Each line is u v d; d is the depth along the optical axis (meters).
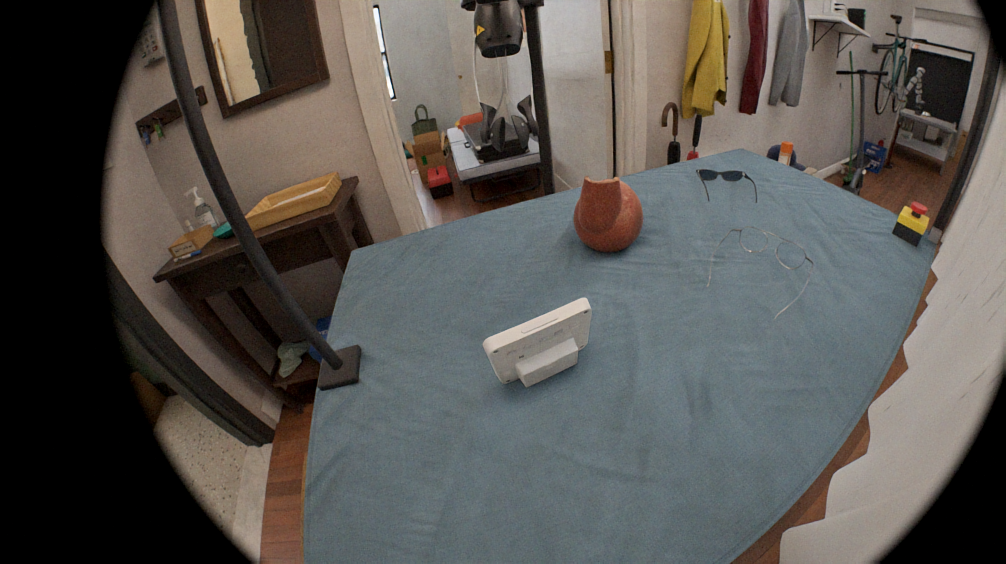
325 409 0.259
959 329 0.113
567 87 1.586
